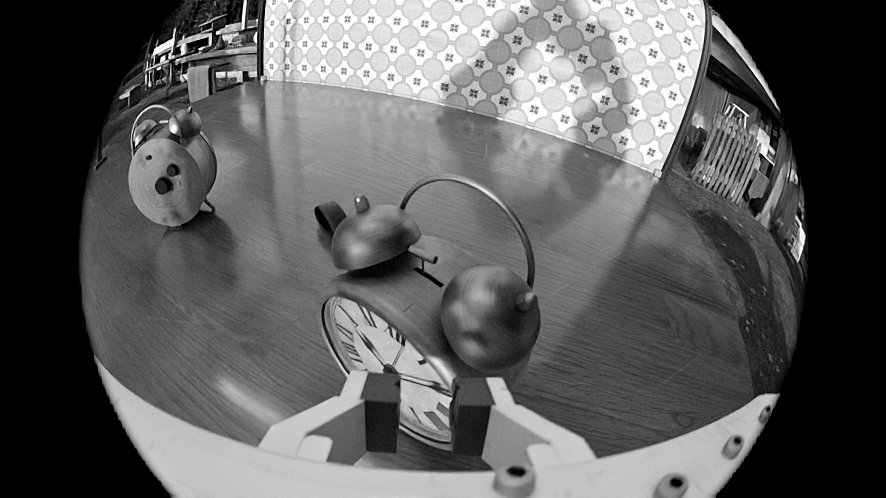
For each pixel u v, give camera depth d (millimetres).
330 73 901
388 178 462
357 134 588
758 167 3107
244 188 391
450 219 401
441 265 148
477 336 109
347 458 66
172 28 4194
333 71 894
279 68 939
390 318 123
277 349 225
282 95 793
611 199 543
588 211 485
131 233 281
